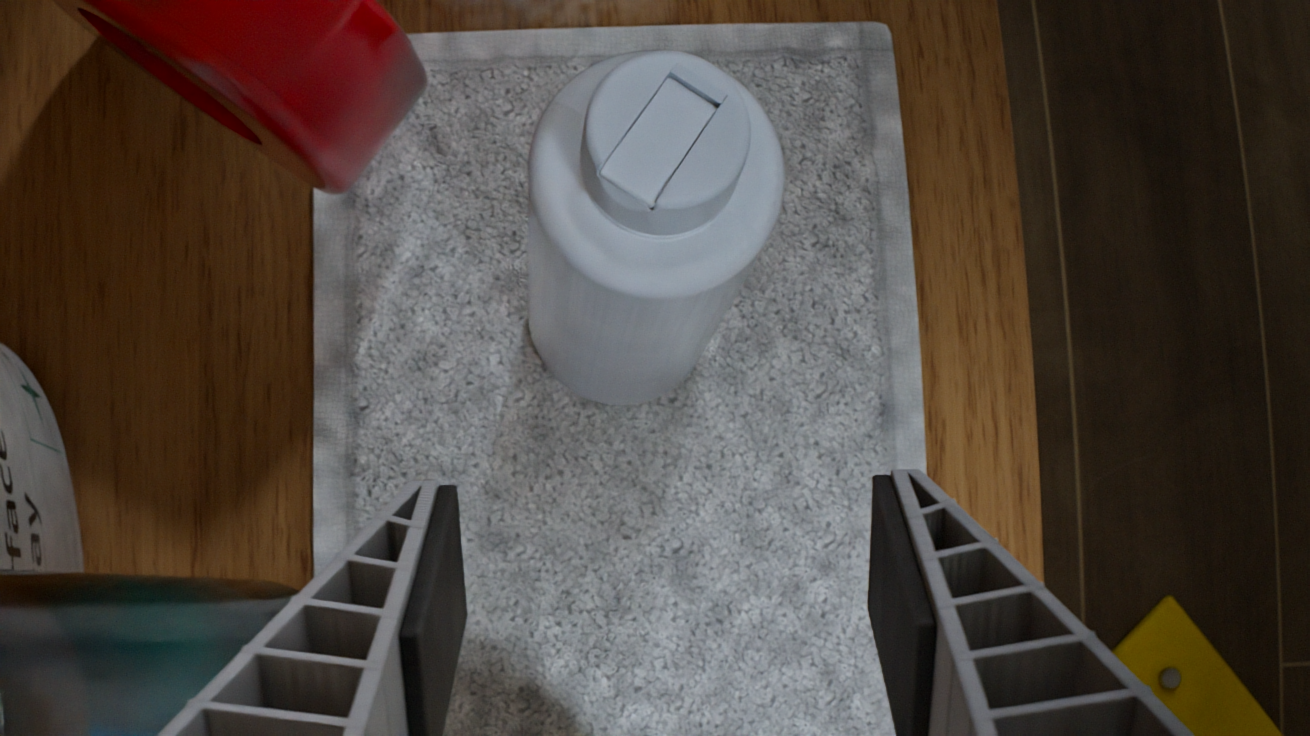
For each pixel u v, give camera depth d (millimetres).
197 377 467
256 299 467
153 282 471
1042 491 1318
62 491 449
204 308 468
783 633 438
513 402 452
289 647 148
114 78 477
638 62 282
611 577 445
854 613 436
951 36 448
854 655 435
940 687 135
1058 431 1319
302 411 463
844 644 436
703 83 281
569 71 456
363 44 390
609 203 293
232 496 463
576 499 448
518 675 446
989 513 437
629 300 313
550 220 307
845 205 444
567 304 345
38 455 432
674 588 443
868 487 438
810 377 442
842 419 440
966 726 122
